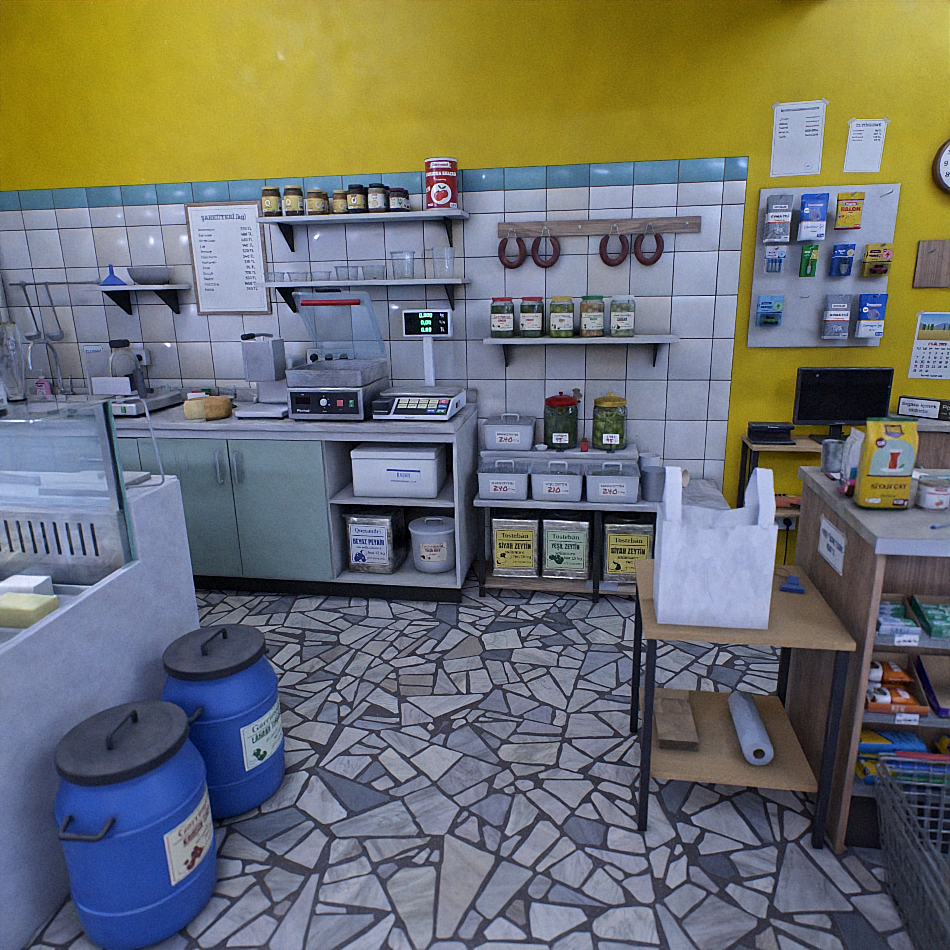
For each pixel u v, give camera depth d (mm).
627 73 3067
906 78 2908
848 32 2897
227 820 1988
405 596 3344
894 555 1768
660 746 1976
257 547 3322
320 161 3378
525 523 3343
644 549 3271
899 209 3040
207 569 3400
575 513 3411
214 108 3391
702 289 3253
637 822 1932
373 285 3496
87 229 3658
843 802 1788
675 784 2093
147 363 3775
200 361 3756
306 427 3095
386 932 1634
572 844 1878
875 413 3124
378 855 1855
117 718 1677
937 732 1875
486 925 1648
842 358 3238
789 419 3349
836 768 1837
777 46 2951
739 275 3214
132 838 1516
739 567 1716
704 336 3308
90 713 1816
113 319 3771
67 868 1583
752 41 2960
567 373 3458
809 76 2961
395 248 3429
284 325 3626
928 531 1607
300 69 3280
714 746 1988
